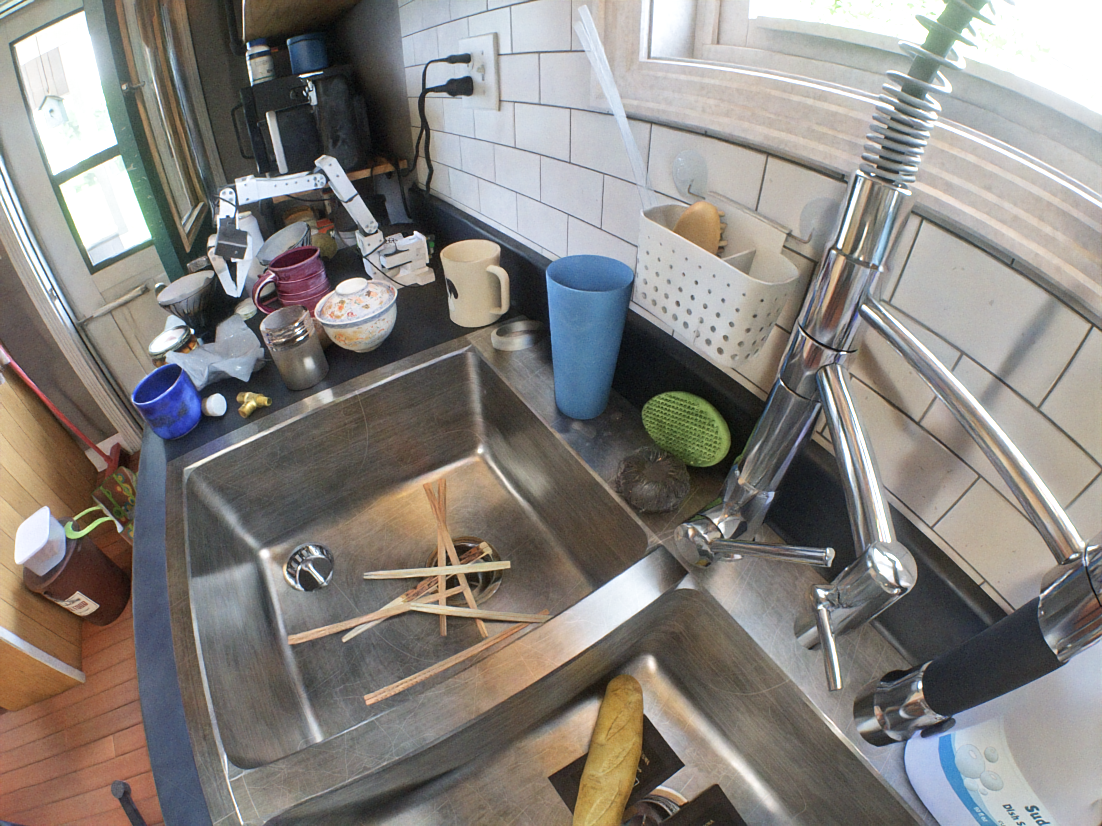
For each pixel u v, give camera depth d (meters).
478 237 0.691
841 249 0.182
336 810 0.276
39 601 0.849
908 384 0.248
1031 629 0.088
